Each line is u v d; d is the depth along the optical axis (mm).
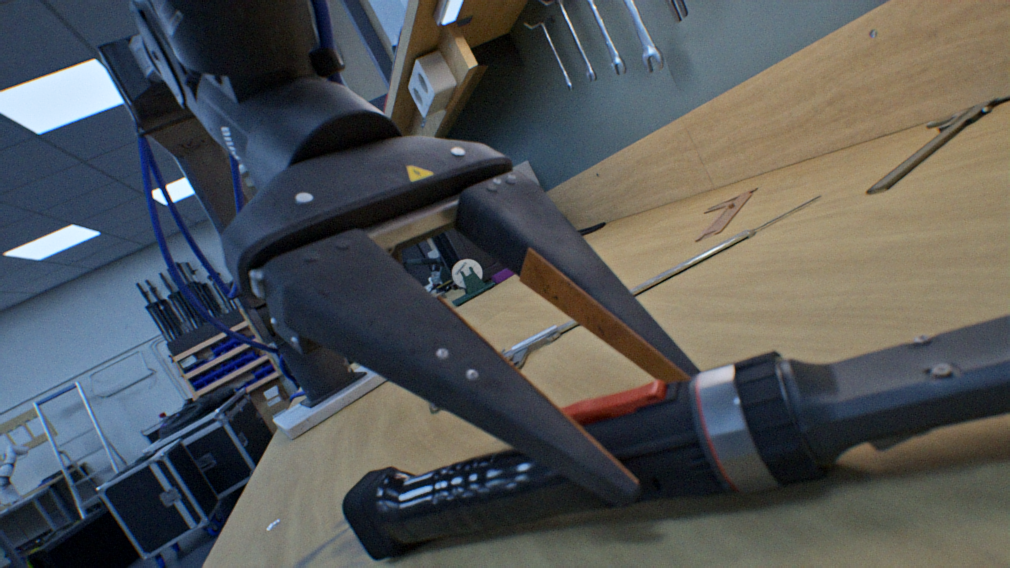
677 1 686
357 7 2257
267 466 539
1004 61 448
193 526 3668
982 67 463
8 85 2693
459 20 955
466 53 938
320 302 169
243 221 184
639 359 198
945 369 128
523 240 218
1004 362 120
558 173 1281
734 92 700
